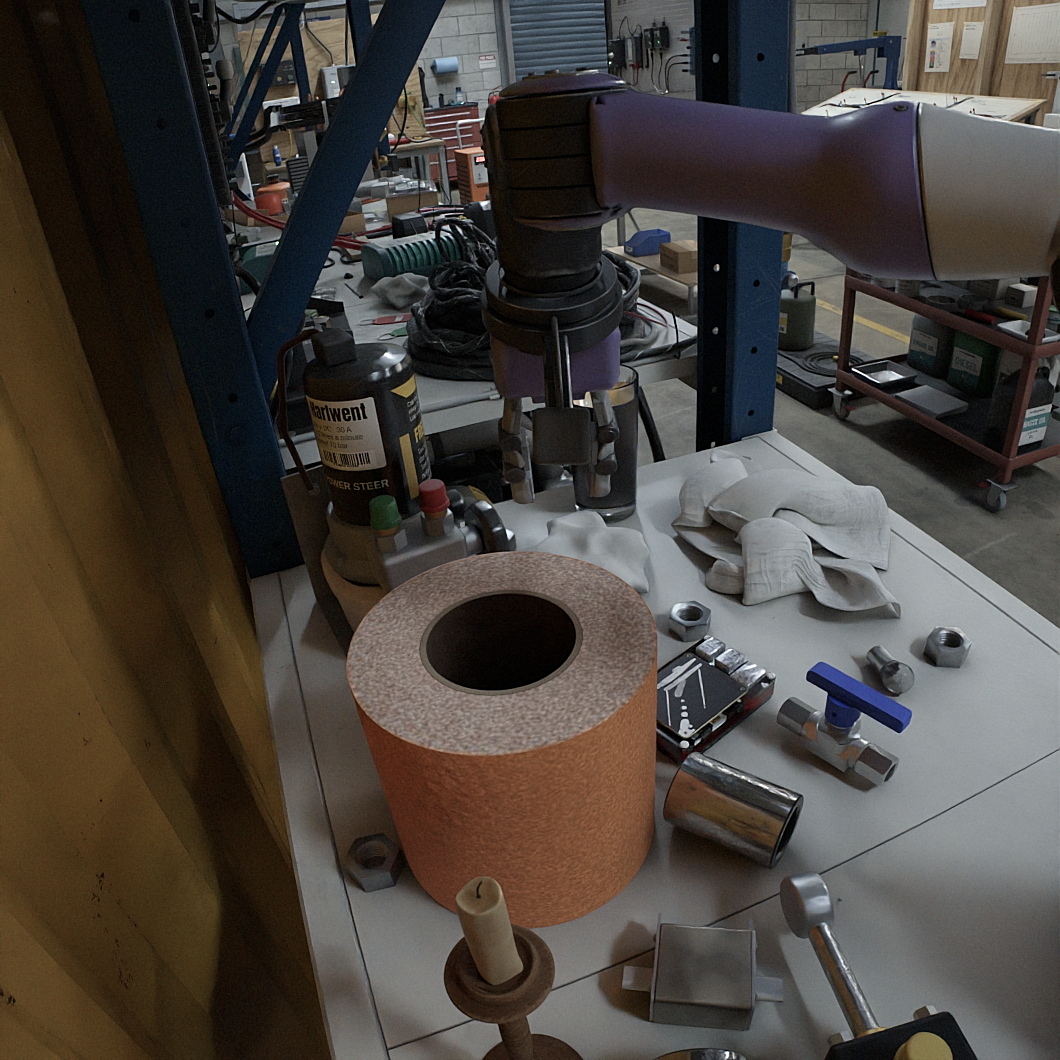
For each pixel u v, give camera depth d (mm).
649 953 406
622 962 405
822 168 221
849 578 643
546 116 252
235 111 3916
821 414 3041
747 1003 349
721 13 713
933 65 4552
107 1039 325
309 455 818
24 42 671
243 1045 628
